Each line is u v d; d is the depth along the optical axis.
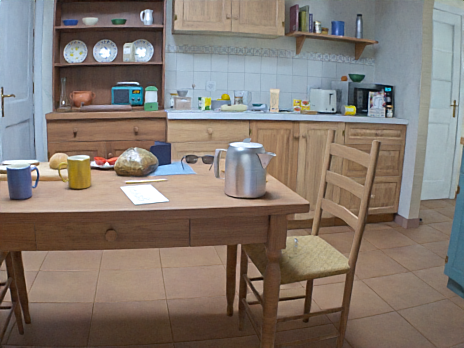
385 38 3.483
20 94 2.754
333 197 3.215
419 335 1.753
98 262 2.522
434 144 4.070
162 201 1.175
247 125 2.938
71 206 1.101
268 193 1.308
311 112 3.072
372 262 2.623
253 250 1.655
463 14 3.831
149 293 2.174
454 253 2.093
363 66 3.687
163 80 3.085
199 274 2.435
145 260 2.599
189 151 2.886
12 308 1.567
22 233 1.107
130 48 3.027
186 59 3.326
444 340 1.687
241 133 2.941
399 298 2.126
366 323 1.894
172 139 2.840
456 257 2.081
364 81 3.720
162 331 1.821
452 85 3.982
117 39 3.155
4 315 1.797
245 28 3.081
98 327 1.808
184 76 3.352
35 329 1.723
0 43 2.223
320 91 3.198
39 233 1.117
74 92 3.021
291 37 3.488
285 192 1.325
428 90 3.064
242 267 1.780
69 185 1.290
